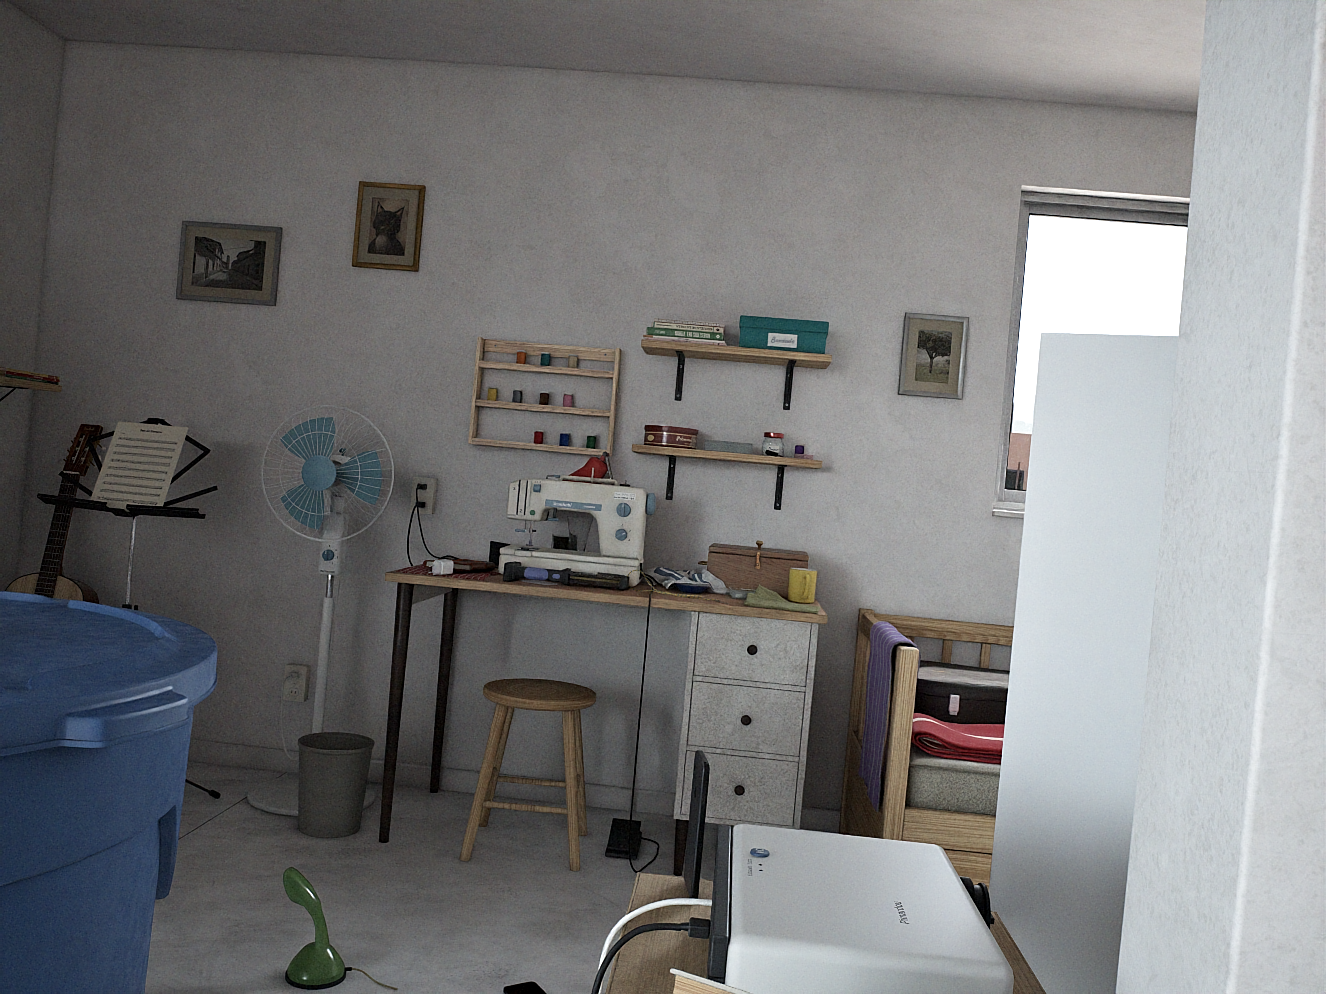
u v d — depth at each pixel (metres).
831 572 3.501
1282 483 0.540
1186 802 0.611
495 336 3.574
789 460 3.311
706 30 3.153
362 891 2.670
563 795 3.546
